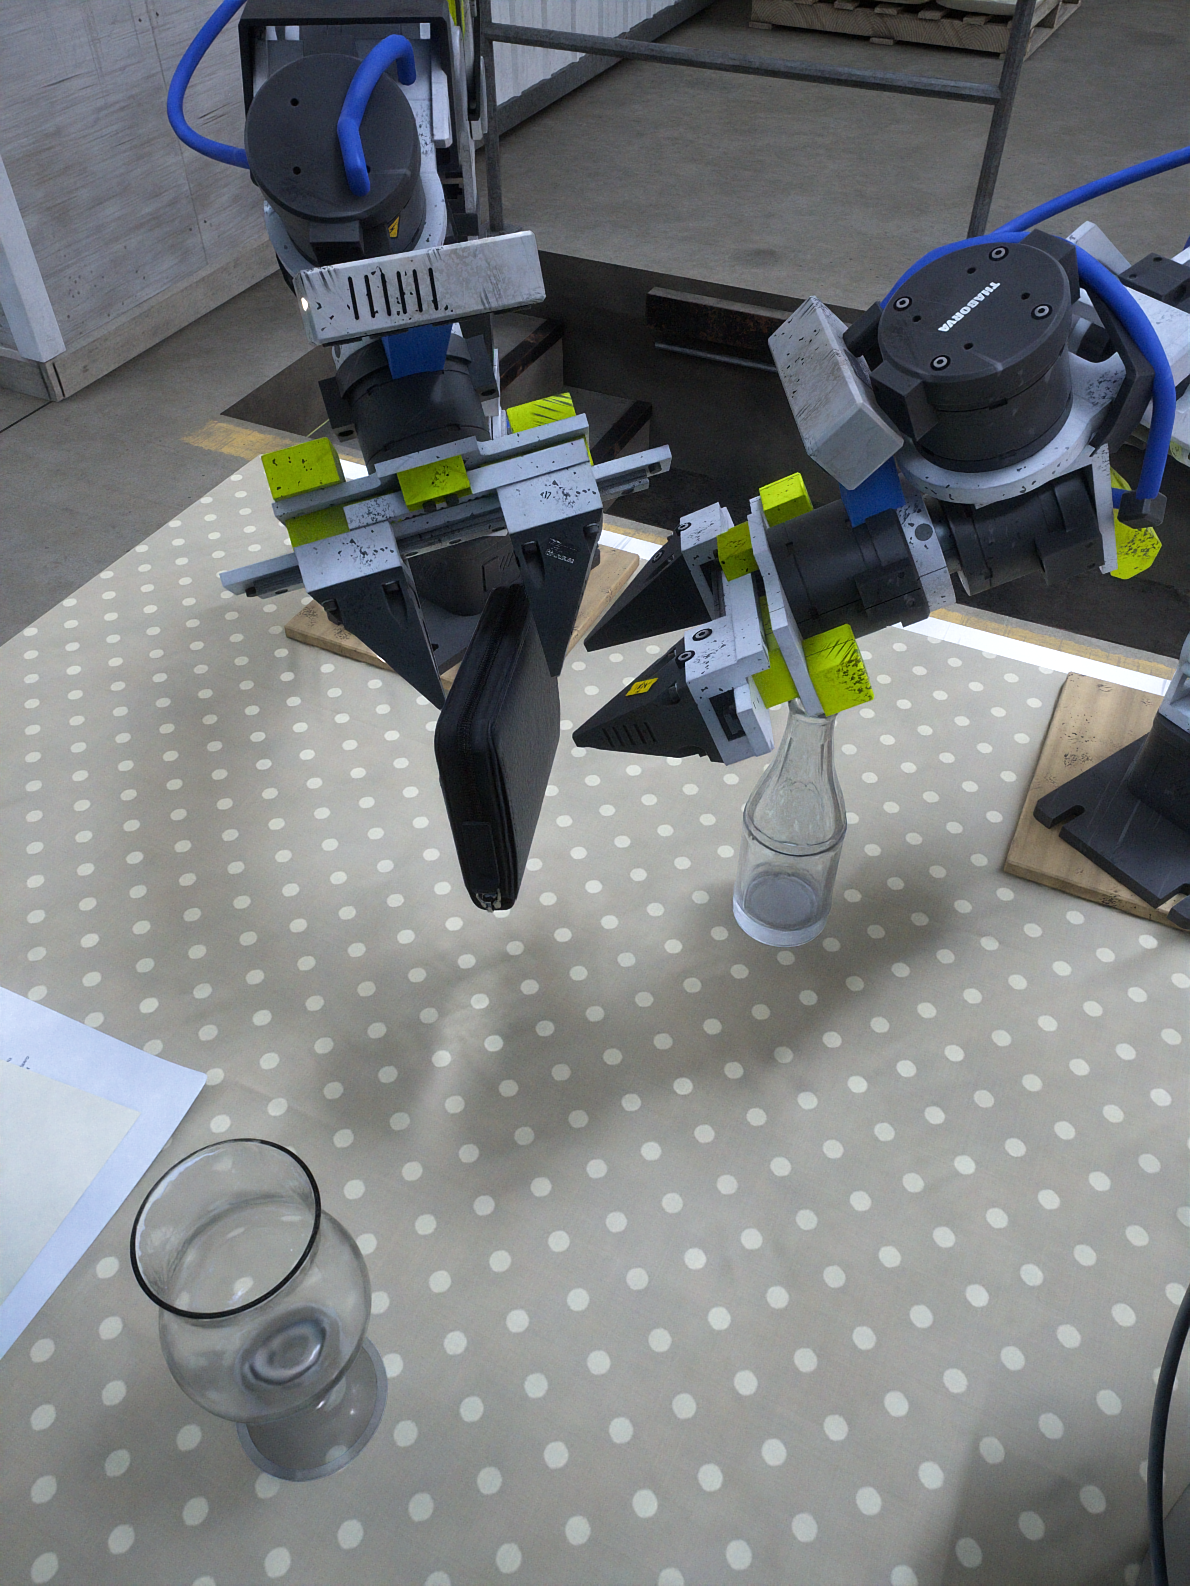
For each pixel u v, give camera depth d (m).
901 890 0.797
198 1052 0.710
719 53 3.028
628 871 0.809
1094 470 0.436
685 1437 0.563
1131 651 2.194
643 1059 0.706
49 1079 0.697
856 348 0.443
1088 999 0.736
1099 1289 0.611
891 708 0.927
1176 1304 0.606
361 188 0.428
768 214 3.715
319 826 0.840
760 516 0.507
